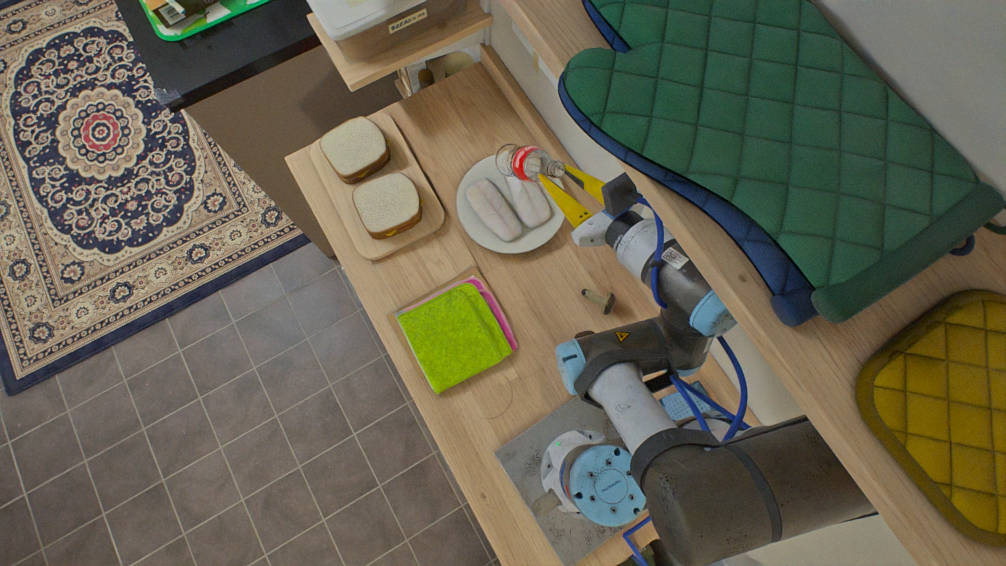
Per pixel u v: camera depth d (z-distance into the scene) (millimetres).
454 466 778
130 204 1863
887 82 343
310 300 1766
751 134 295
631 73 306
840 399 294
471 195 875
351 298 1768
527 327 838
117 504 1586
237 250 1810
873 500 291
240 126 1084
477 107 955
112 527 1567
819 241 278
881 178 287
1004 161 306
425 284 859
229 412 1662
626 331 558
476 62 1065
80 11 2109
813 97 301
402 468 1611
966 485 273
